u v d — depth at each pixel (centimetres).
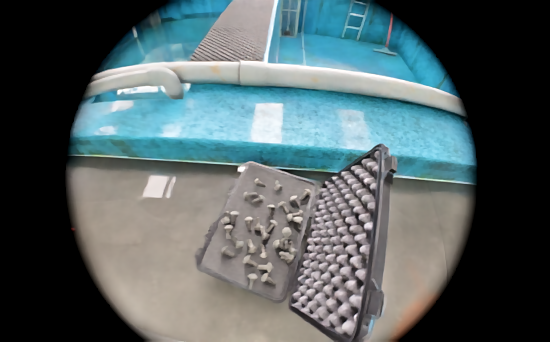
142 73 77.1
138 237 73.1
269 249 61.8
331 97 91.8
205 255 60.1
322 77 85.1
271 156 83.3
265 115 84.0
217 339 57.1
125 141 79.1
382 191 37.5
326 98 91.3
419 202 84.2
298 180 74.9
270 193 71.7
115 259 67.9
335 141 77.7
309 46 341.9
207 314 61.0
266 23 135.6
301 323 60.6
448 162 75.6
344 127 81.8
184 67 85.4
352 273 36.3
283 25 361.8
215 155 85.9
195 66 85.4
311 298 44.5
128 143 80.5
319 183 88.0
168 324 58.3
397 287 66.1
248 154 83.3
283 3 300.5
